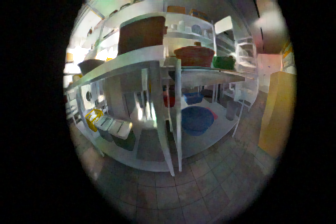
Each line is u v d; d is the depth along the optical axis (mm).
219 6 1085
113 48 2179
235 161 296
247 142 384
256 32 801
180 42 3441
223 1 810
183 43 3492
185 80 298
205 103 1417
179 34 966
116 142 288
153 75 202
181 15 854
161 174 365
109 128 277
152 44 253
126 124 471
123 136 309
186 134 599
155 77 205
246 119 796
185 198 142
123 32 183
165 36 998
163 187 233
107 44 400
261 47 1188
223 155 468
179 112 288
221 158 445
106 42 347
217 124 650
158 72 211
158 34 252
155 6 561
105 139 225
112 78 683
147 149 452
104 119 331
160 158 400
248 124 651
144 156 370
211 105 1086
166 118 1016
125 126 441
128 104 1031
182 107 1327
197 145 464
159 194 155
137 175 249
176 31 875
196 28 967
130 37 208
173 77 460
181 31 894
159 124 232
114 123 386
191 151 417
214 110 933
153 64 197
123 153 279
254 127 483
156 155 420
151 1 445
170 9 785
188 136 573
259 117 550
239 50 1327
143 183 201
